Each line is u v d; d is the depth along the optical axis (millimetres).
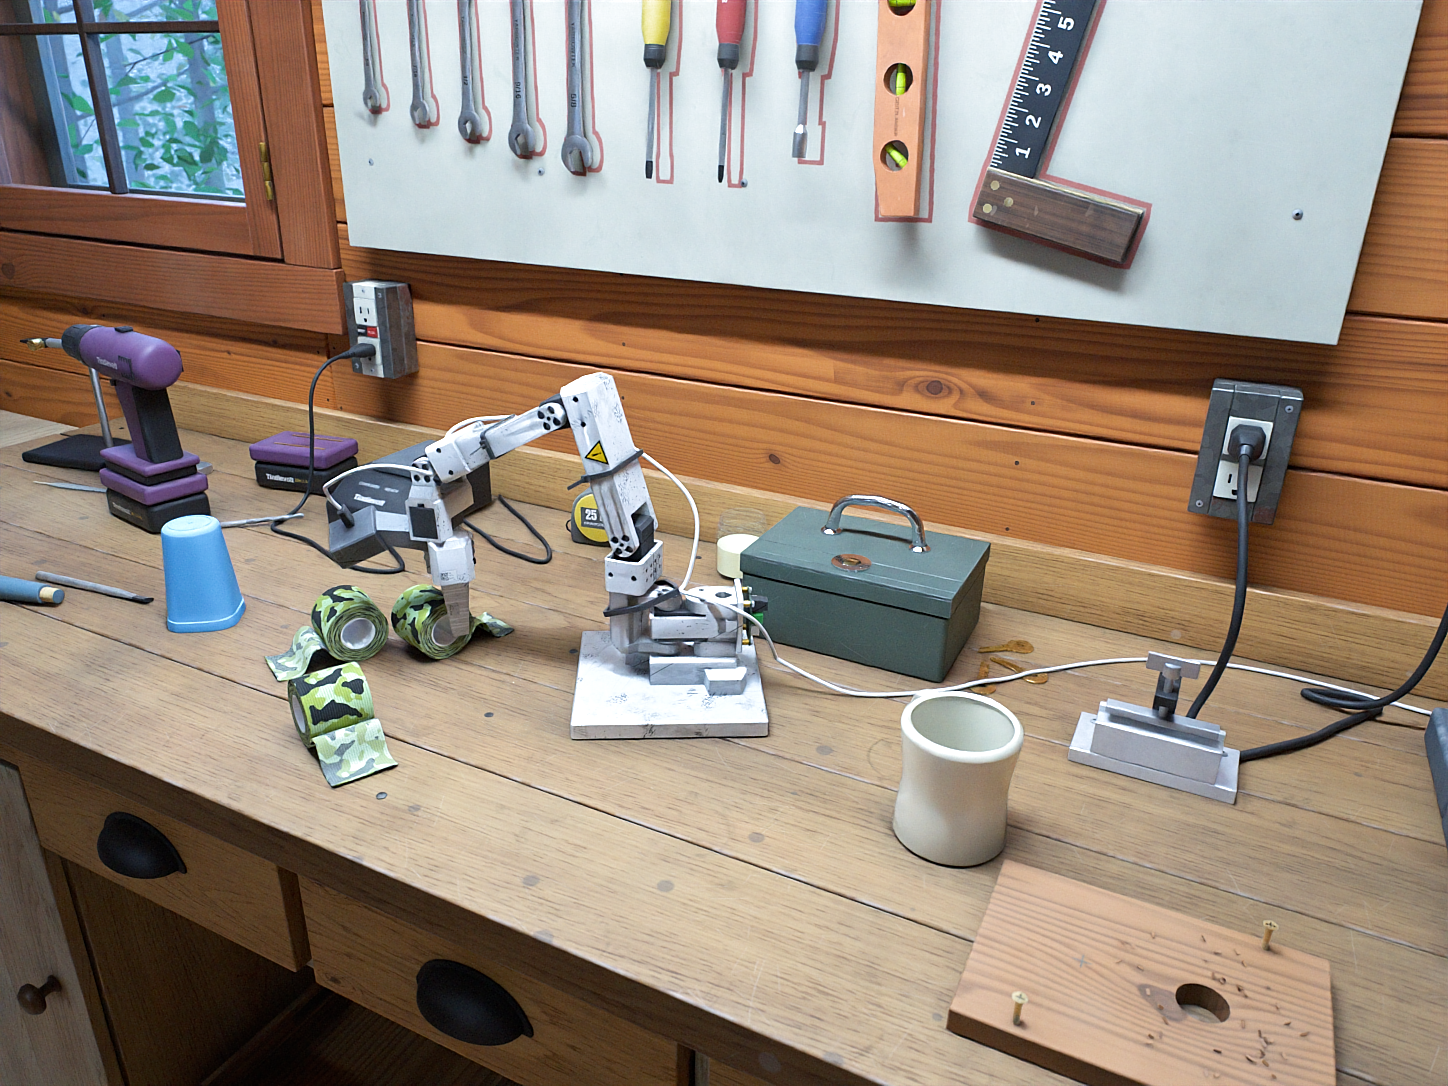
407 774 786
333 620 914
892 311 1040
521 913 655
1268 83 809
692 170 1049
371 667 932
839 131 970
